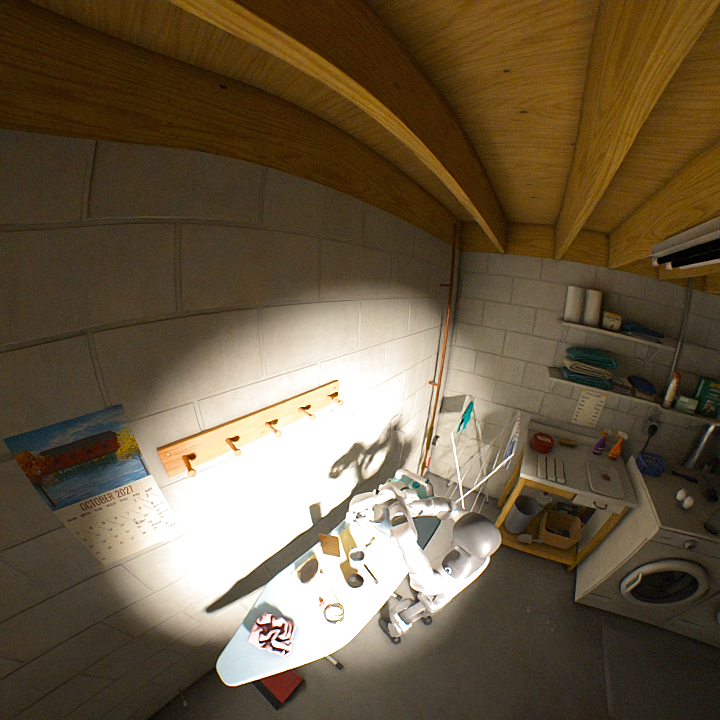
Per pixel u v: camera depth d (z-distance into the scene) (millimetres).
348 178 693
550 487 1080
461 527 500
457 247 1661
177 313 406
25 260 127
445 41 217
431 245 1284
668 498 545
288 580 597
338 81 206
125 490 316
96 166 177
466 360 1872
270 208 517
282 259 588
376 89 240
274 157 476
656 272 827
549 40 143
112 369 303
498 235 1173
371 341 997
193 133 300
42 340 175
